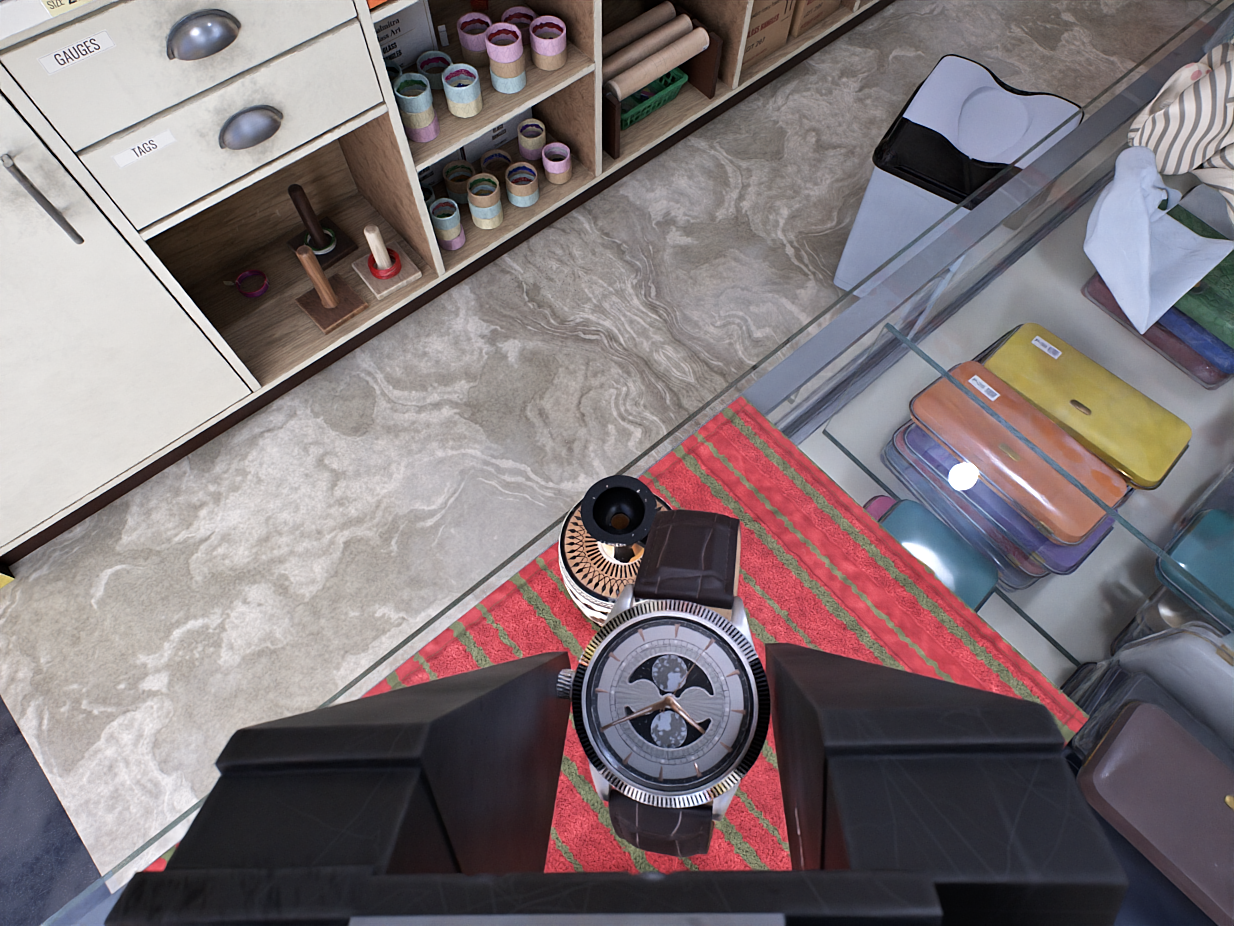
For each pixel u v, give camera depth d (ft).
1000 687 1.690
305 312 5.341
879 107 6.856
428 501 5.202
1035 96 4.790
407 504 5.188
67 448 4.437
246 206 5.297
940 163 4.699
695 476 1.870
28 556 4.961
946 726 0.279
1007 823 0.253
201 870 0.256
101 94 3.260
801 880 0.232
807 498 1.856
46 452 4.361
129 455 4.787
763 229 6.256
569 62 5.081
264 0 3.427
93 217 3.598
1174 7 7.504
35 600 4.849
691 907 0.228
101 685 4.657
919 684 0.343
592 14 4.804
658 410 5.546
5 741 4.517
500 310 5.851
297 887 0.247
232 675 4.702
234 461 5.273
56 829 4.343
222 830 0.282
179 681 4.679
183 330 4.385
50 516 4.719
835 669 0.407
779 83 6.938
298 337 5.307
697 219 6.276
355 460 5.306
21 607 4.829
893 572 1.788
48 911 4.186
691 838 0.530
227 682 4.685
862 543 1.814
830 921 0.225
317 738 0.305
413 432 5.408
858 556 1.801
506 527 5.145
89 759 4.491
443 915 0.234
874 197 5.142
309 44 3.709
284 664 4.738
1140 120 2.334
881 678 0.367
